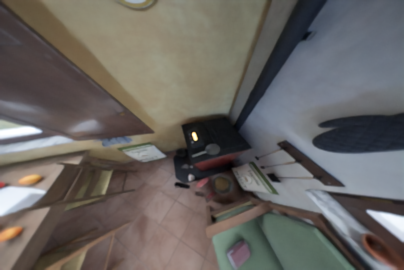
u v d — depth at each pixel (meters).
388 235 0.314
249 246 0.657
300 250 0.464
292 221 0.511
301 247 0.459
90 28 0.316
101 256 0.840
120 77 0.463
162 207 1.087
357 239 0.360
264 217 0.659
